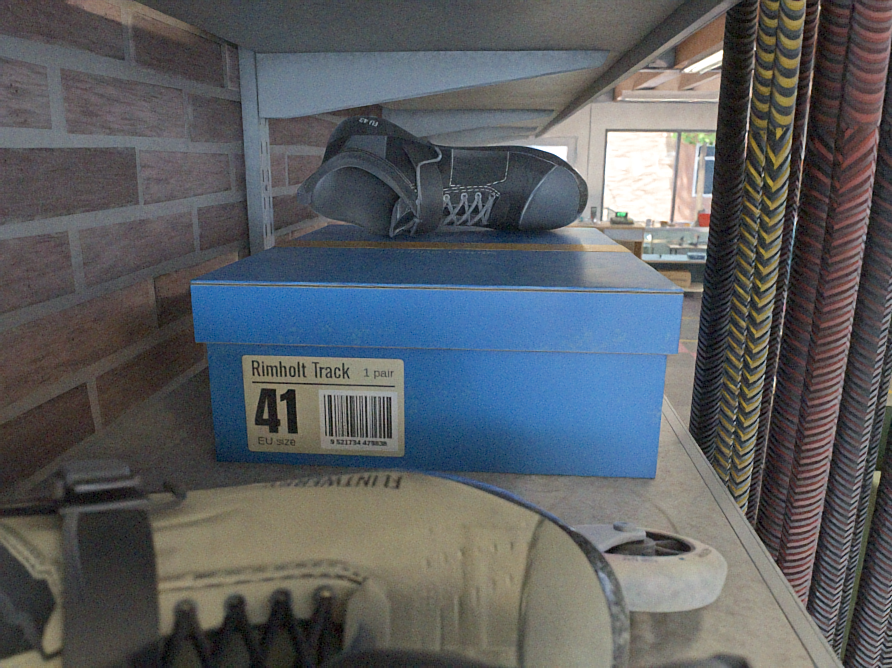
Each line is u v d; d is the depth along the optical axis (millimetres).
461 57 824
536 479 474
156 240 666
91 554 192
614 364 457
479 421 474
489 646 226
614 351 449
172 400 624
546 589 235
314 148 1208
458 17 629
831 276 414
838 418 468
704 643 313
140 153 633
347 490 245
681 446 530
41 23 490
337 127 736
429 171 692
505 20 641
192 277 743
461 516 242
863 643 498
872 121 388
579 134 10947
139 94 626
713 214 539
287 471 484
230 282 457
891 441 464
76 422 545
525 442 476
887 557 477
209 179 781
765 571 369
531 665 229
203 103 757
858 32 381
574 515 426
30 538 196
